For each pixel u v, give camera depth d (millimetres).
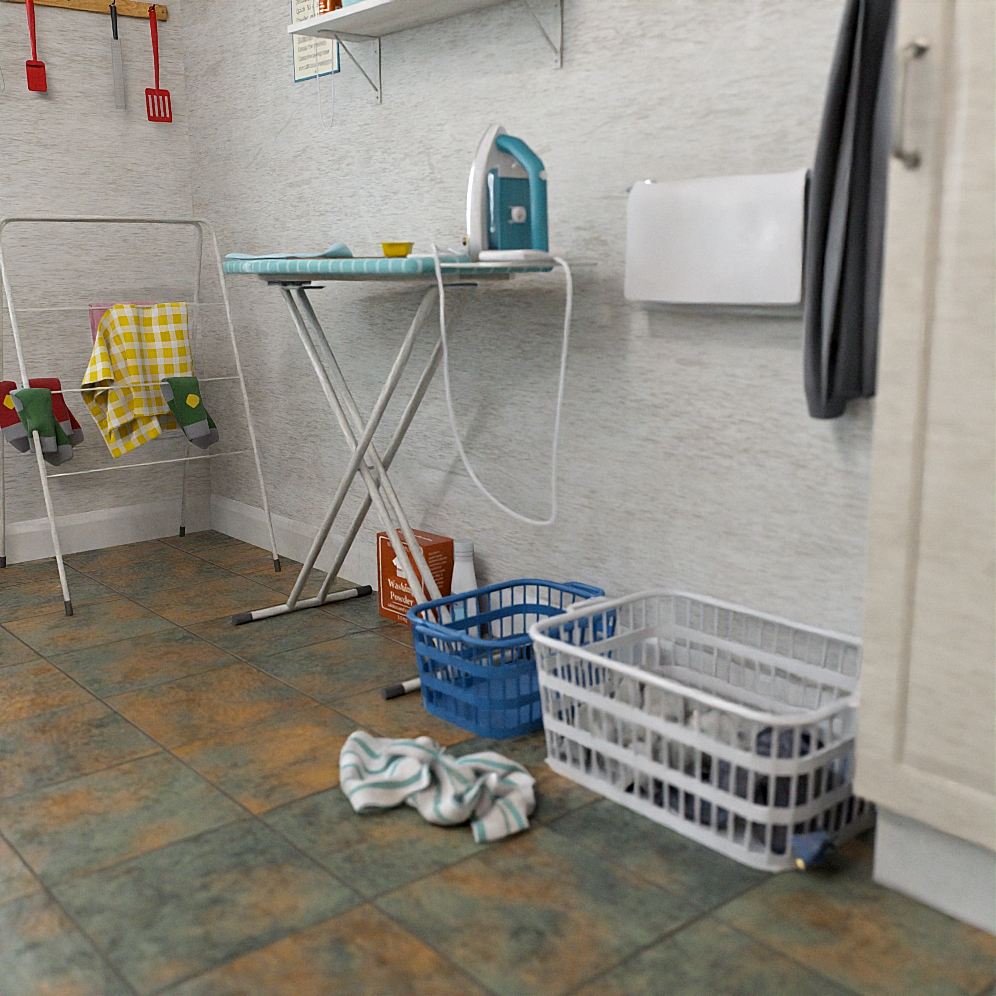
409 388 2835
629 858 1684
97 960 1451
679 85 2055
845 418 1891
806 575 1997
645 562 2294
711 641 2124
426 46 2591
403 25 2586
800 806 1628
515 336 2499
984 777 1392
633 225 2090
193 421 3150
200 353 3688
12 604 2978
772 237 1859
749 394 2035
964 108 1292
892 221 1377
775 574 2048
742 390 2046
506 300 2505
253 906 1570
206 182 3503
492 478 2633
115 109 3393
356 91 2826
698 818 1724
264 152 3210
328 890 1608
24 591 3095
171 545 3585
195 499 3744
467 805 1754
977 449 1336
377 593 3041
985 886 1487
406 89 2670
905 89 1304
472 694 2111
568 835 1754
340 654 2572
